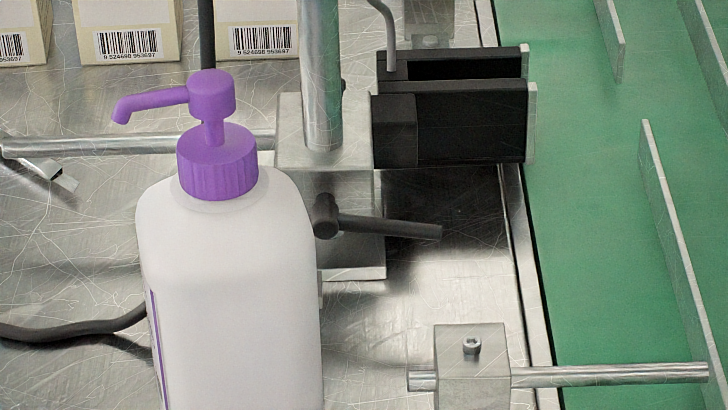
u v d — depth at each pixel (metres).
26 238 0.862
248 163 0.642
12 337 0.792
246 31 0.994
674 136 0.923
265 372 0.677
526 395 0.754
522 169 0.906
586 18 1.035
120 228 0.868
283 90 0.977
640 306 0.802
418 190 0.890
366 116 0.834
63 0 1.075
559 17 1.037
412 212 0.873
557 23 1.031
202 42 0.698
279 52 1.004
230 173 0.639
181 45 1.023
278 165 0.800
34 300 0.820
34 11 0.985
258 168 0.667
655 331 0.786
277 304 0.657
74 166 0.916
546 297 0.809
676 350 0.774
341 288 0.822
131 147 0.849
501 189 0.889
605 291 0.812
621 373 0.716
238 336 0.662
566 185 0.887
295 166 0.799
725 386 0.695
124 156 0.923
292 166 0.799
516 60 0.891
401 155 0.850
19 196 0.894
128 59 1.004
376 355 0.780
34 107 0.968
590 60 0.993
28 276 0.836
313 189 0.805
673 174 0.893
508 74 0.896
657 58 0.993
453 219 0.867
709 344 0.717
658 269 0.825
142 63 1.007
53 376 0.773
